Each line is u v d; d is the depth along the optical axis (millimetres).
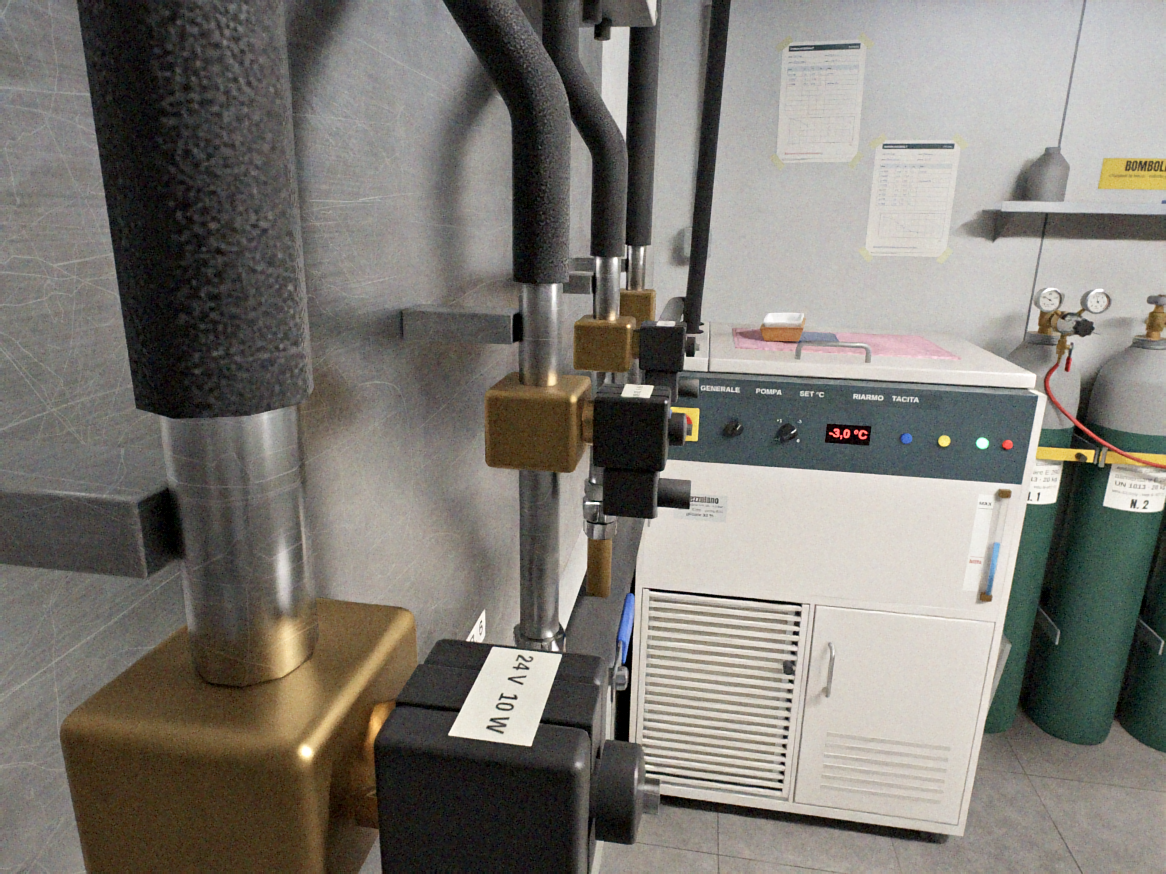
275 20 109
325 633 146
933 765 1610
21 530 126
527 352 355
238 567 123
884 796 1647
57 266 167
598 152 554
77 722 121
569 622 627
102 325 181
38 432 165
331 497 301
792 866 1630
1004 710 2042
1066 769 1938
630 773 128
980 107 1876
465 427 468
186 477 119
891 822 1666
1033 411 1389
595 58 865
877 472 1467
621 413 349
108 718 121
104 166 108
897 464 1456
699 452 1515
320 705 125
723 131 1989
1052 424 1822
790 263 2048
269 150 111
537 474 370
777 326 1683
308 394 127
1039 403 1384
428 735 121
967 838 1714
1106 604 1916
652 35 745
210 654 128
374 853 367
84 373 176
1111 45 1797
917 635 1539
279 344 118
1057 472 1863
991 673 1536
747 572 1566
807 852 1667
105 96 104
